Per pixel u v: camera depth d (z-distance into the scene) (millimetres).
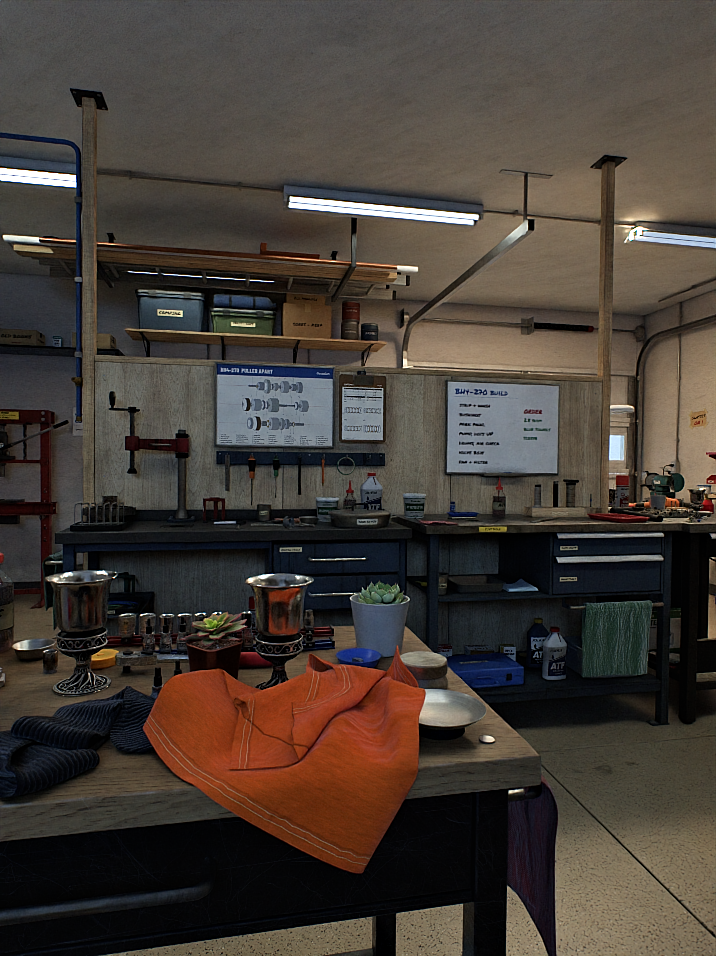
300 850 571
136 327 5390
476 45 2315
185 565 2792
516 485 3111
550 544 2557
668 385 6028
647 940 1461
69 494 5315
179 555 2785
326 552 2444
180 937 553
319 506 2781
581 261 4732
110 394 2546
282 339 5228
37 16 2187
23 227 4155
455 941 1452
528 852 684
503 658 2717
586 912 1551
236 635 957
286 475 2874
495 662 2665
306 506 2897
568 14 2152
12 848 521
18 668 821
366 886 585
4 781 520
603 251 3190
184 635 872
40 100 2694
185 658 818
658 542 2658
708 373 5517
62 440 5292
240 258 3783
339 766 553
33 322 5222
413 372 2984
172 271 4309
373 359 5828
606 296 3183
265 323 5203
